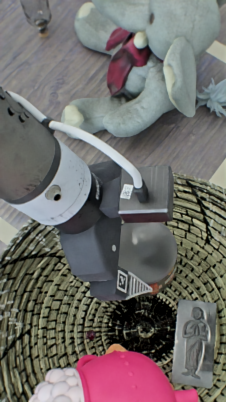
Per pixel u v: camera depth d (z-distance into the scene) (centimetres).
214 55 69.0
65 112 61.1
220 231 58.1
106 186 37.6
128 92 61.9
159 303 57.3
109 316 57.0
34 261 56.6
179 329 56.1
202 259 58.8
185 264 58.6
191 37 50.0
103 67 68.7
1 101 27.3
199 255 59.1
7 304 54.4
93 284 42.1
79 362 49.9
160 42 51.1
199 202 57.5
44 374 54.9
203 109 66.3
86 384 41.9
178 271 58.5
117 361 43.9
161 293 57.8
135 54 54.9
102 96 67.2
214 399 53.8
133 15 51.8
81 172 34.5
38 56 69.5
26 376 53.8
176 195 57.9
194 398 43.8
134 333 56.2
